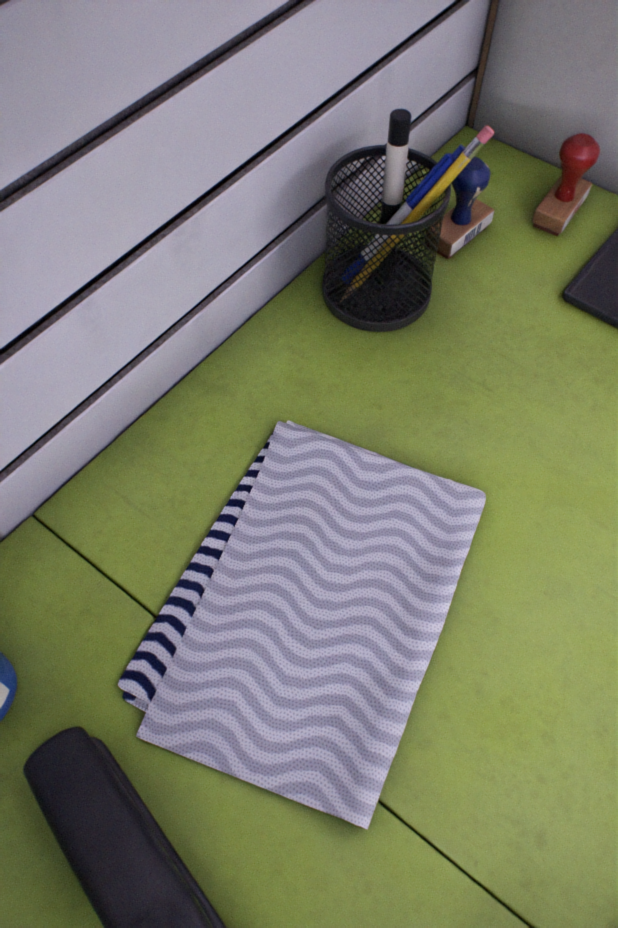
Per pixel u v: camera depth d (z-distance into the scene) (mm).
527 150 673
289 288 585
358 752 400
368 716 411
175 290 480
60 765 362
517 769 405
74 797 350
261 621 442
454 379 540
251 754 404
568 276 593
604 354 553
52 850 384
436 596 445
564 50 593
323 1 443
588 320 570
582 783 401
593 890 376
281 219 535
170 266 463
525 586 459
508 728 416
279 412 525
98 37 334
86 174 371
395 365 547
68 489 492
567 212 605
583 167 577
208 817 392
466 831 389
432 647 431
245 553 464
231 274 546
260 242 529
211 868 380
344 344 557
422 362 548
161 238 446
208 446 510
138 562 466
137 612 449
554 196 615
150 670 428
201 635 438
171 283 473
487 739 413
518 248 609
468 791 399
